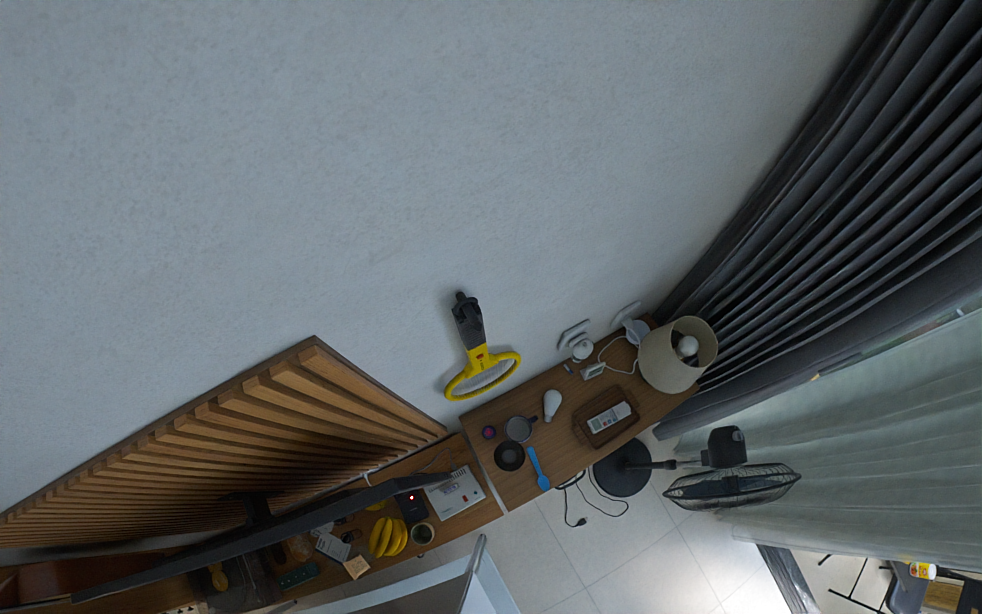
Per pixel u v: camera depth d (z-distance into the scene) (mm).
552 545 1587
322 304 319
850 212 482
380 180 238
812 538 921
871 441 617
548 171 322
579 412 1110
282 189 199
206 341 265
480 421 1112
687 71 275
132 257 161
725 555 1472
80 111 85
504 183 308
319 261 272
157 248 170
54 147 85
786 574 1350
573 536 1603
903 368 528
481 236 361
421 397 740
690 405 1390
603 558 1539
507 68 206
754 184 679
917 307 385
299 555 1095
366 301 354
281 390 370
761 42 270
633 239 580
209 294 228
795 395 955
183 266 194
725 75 301
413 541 1187
